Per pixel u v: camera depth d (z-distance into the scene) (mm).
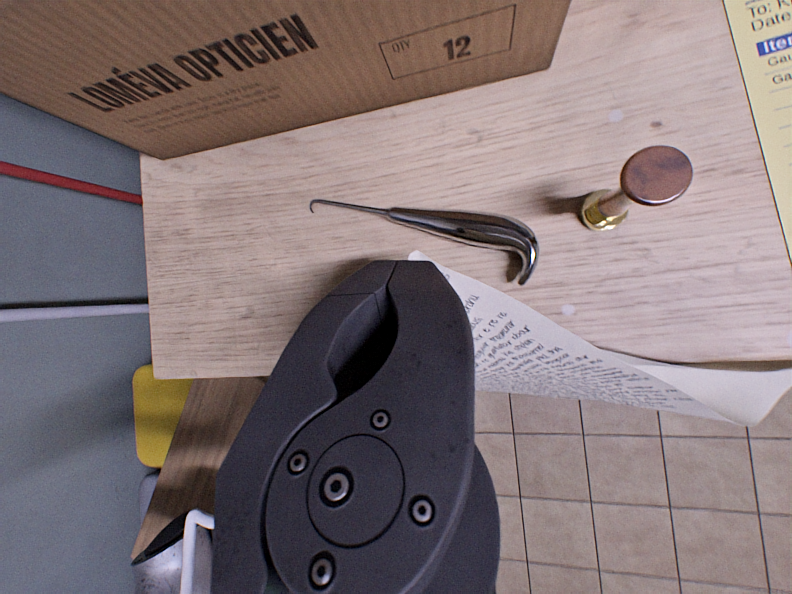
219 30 162
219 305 277
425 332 104
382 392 90
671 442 917
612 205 173
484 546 72
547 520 1000
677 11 191
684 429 910
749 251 180
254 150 270
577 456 981
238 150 274
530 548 1012
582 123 204
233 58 181
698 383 271
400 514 68
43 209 729
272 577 66
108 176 868
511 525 1028
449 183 226
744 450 873
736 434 878
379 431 82
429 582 69
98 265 823
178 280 289
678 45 191
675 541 911
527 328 176
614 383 217
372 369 143
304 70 194
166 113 226
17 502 643
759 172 180
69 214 775
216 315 278
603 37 201
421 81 211
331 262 249
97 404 791
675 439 915
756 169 180
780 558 849
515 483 1026
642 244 194
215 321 278
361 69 197
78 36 160
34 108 731
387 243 237
